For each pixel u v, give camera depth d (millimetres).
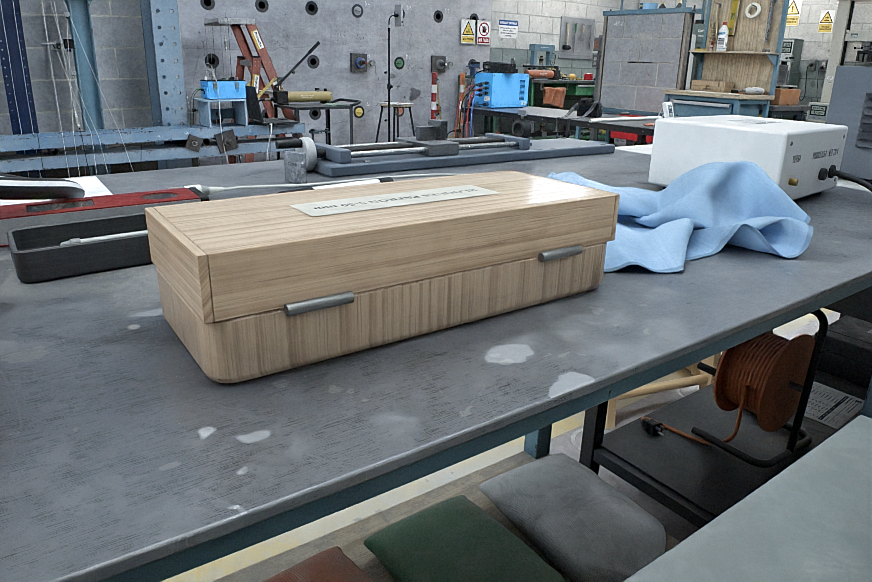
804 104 6995
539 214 343
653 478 1286
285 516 246
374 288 294
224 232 274
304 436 235
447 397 265
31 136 3588
